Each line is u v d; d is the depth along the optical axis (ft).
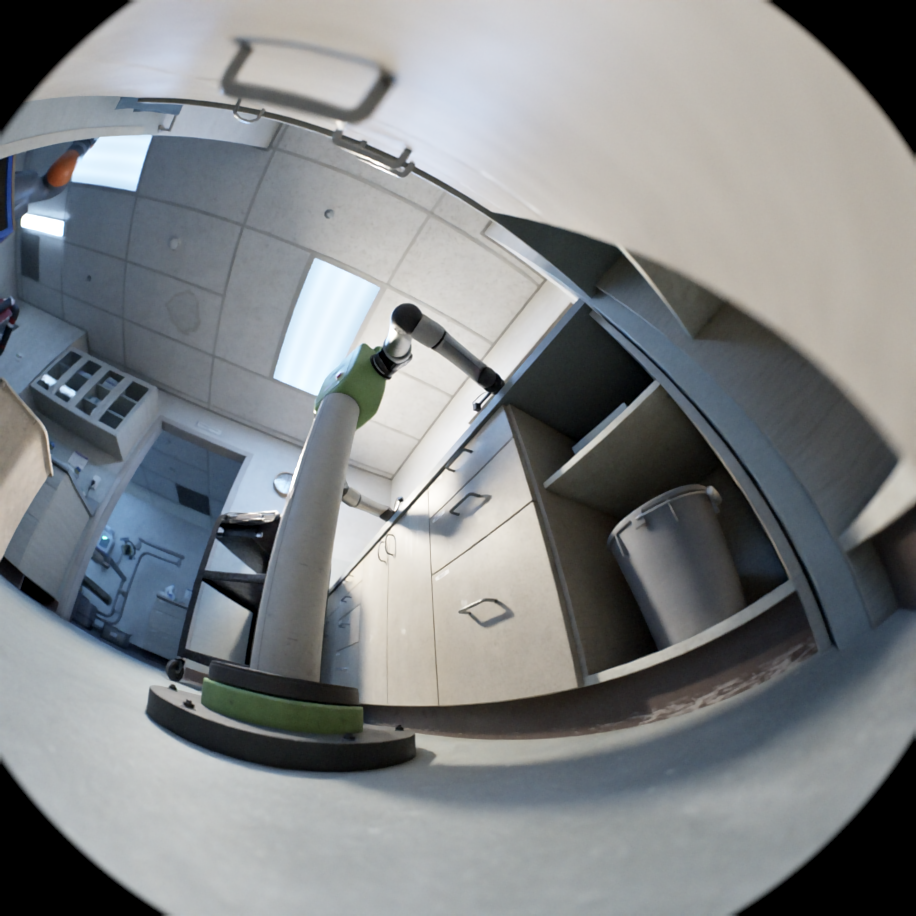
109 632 4.759
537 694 1.449
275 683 1.169
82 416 4.411
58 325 4.393
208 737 0.638
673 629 1.196
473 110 0.309
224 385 8.043
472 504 2.875
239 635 5.357
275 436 9.652
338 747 0.882
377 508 4.623
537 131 0.282
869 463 0.381
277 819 0.278
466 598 2.416
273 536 5.713
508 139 0.370
